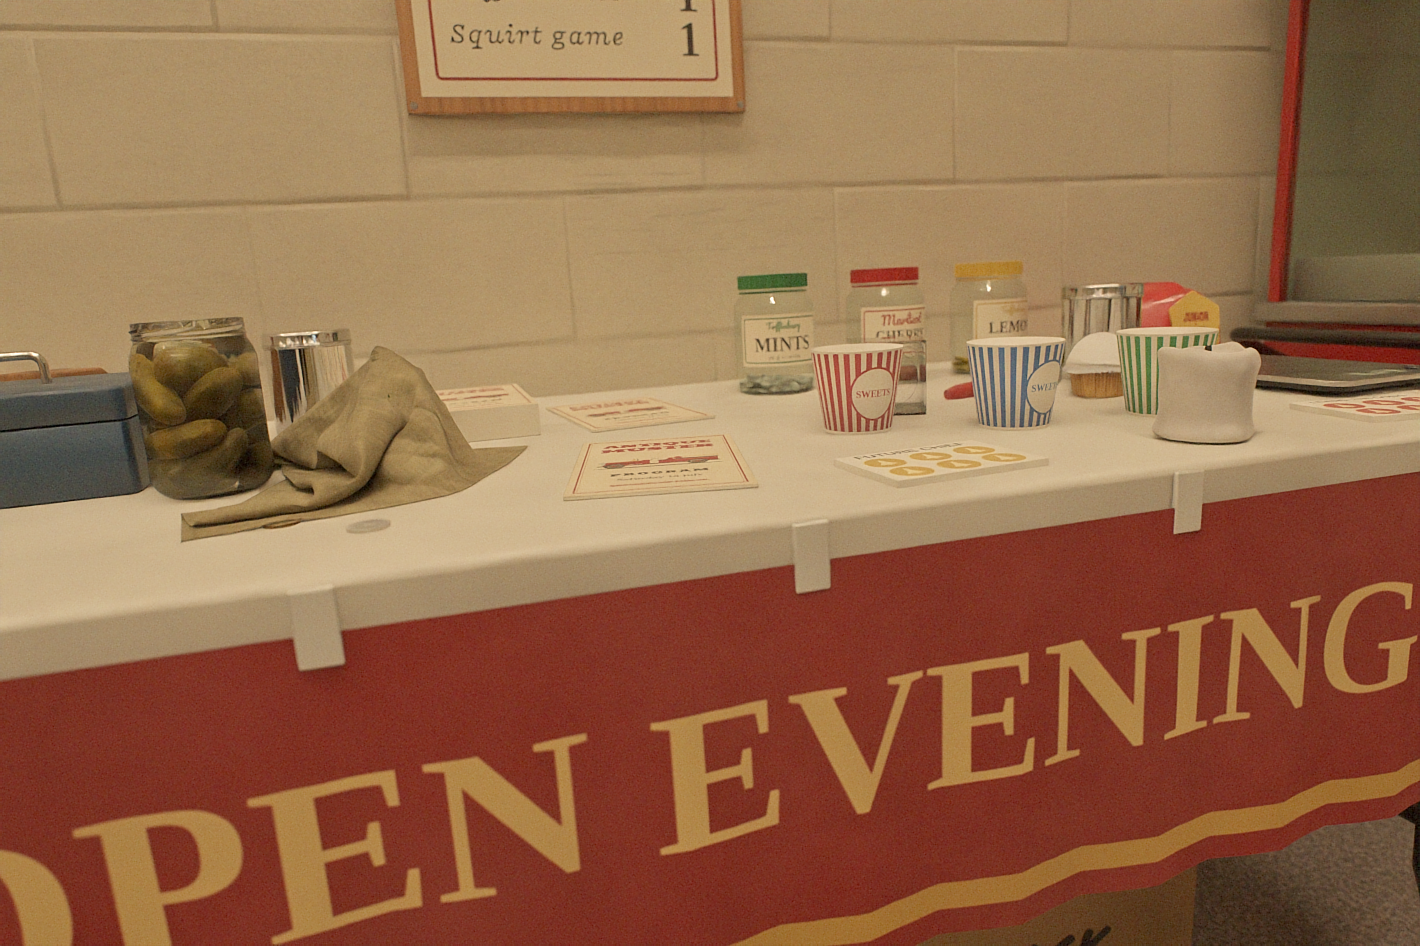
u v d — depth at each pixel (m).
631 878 0.554
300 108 1.096
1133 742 0.647
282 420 0.968
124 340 1.092
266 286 1.124
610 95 1.179
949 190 1.359
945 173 1.352
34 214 1.042
